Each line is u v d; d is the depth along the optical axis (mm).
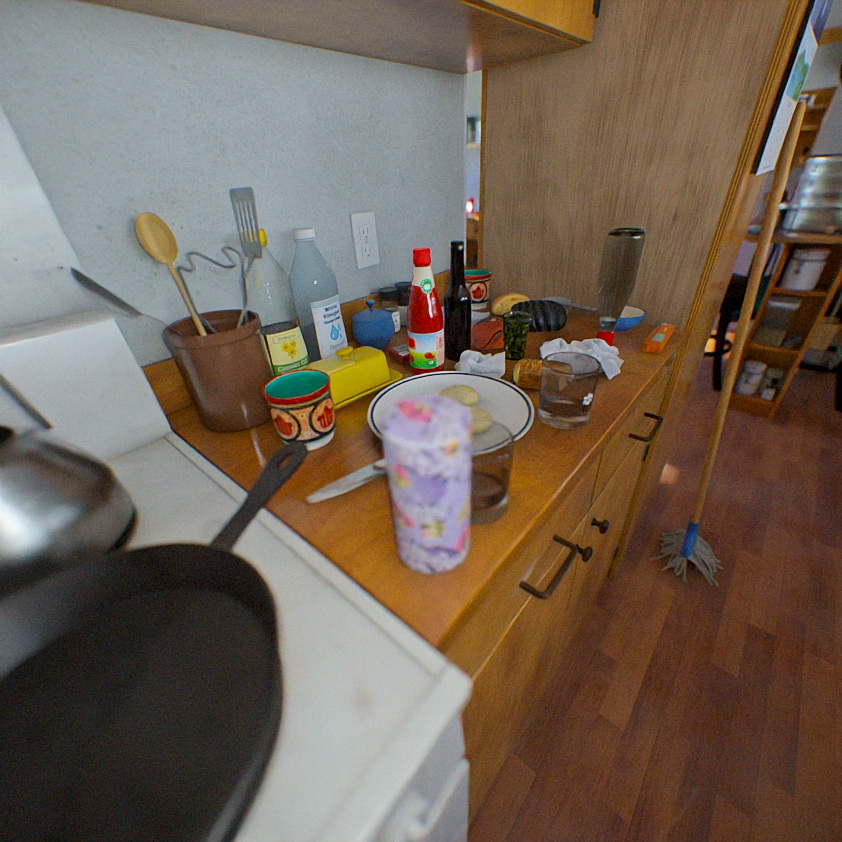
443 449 316
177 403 705
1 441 439
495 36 710
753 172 828
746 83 706
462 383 714
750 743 1000
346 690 307
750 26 678
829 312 2066
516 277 1143
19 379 498
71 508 386
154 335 662
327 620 356
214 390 596
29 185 508
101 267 585
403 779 259
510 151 1007
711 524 1585
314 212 805
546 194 995
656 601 1324
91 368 547
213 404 609
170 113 590
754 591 1338
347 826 242
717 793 927
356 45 712
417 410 354
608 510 905
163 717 282
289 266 801
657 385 869
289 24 598
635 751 996
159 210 615
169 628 338
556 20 693
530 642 702
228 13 548
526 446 567
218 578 360
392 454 331
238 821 249
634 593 1351
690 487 1766
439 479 332
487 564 402
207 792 247
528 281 1124
